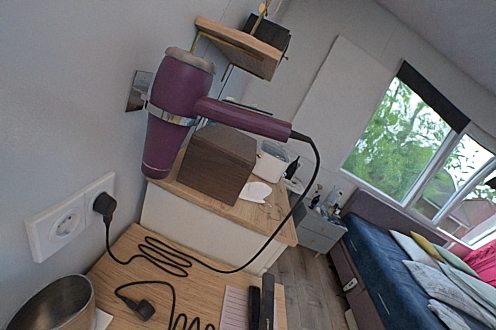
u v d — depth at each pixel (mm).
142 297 306
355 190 1956
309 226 1704
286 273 1543
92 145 215
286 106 1728
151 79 277
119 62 194
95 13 131
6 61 101
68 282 184
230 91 1038
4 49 99
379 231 1862
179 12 247
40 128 132
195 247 505
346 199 2041
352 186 1978
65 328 152
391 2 1214
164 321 288
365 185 1982
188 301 350
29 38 105
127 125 282
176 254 442
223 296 400
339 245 1838
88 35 135
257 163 699
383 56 1475
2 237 141
